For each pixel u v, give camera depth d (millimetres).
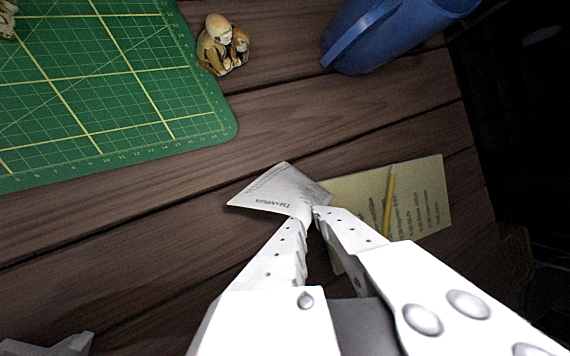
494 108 1582
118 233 143
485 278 336
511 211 1815
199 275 166
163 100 144
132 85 137
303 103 188
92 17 127
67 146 127
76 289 137
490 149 1608
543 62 1360
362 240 67
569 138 2158
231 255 174
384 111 225
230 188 170
